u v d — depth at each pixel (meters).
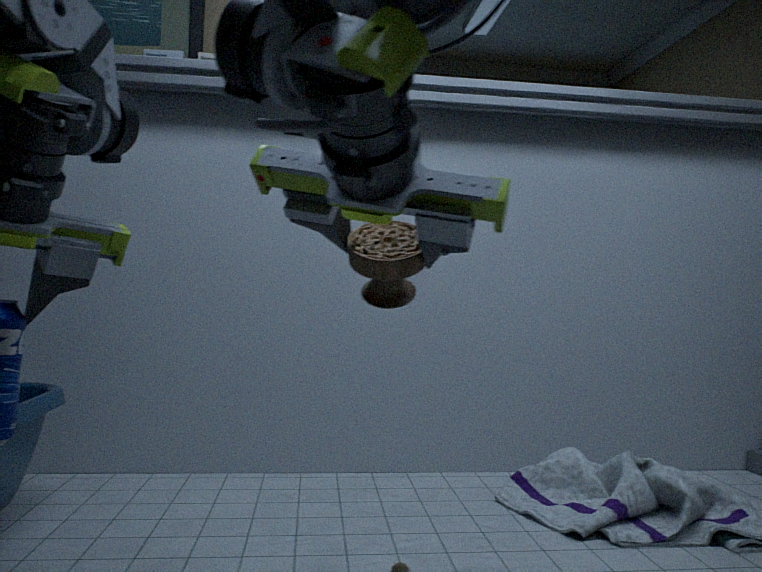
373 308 0.973
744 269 1.047
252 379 0.953
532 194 1.002
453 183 0.414
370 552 0.676
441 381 0.987
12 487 0.723
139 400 0.933
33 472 0.916
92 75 0.479
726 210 1.042
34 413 0.690
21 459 0.724
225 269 0.946
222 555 0.657
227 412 0.949
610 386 1.021
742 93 3.100
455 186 0.412
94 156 0.527
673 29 3.643
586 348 1.015
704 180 1.037
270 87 0.364
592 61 4.253
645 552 0.696
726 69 3.226
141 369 0.933
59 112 0.436
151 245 0.933
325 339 0.965
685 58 3.590
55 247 0.492
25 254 0.912
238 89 0.386
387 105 0.344
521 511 0.803
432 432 0.986
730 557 0.688
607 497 0.834
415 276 0.981
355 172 0.378
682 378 1.036
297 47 0.347
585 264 1.014
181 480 0.907
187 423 0.942
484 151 0.992
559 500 0.847
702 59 3.431
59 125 0.434
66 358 0.920
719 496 0.780
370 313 0.973
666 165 1.029
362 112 0.343
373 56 0.318
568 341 1.012
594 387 1.018
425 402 0.985
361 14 0.395
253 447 0.954
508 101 0.955
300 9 0.343
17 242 0.462
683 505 0.751
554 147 1.006
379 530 0.740
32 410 0.686
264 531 0.726
